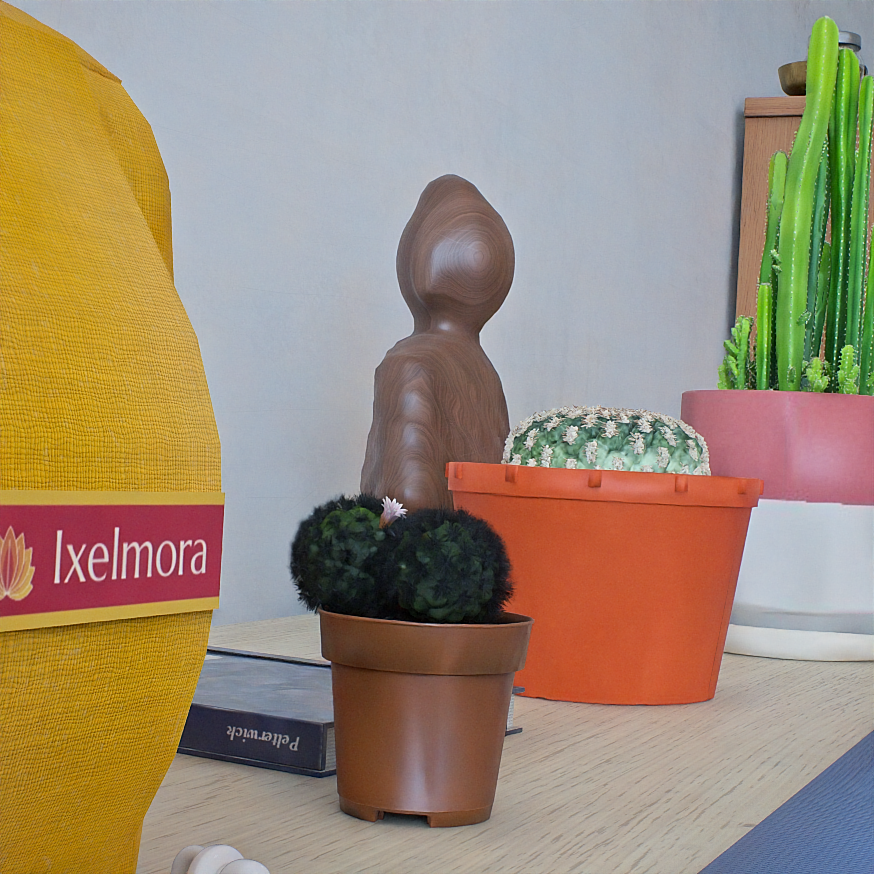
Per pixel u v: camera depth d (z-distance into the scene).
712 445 1.027
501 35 1.459
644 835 0.493
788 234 1.036
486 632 0.484
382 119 1.247
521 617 0.522
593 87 1.695
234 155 1.053
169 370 0.244
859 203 1.038
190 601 0.243
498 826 0.495
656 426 0.801
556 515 0.760
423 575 0.482
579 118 1.659
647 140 1.877
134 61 0.947
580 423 0.798
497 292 1.003
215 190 1.034
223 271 1.047
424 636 0.479
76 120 0.256
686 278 2.053
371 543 0.507
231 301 1.058
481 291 0.996
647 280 1.900
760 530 1.002
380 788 0.488
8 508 0.204
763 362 1.046
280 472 1.127
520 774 0.581
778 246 1.073
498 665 0.488
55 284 0.226
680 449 0.796
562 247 1.629
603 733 0.682
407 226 1.015
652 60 1.882
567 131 1.628
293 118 1.121
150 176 0.301
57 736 0.223
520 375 1.538
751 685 0.866
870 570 1.000
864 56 3.166
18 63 0.248
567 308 1.650
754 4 2.324
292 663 0.708
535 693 0.773
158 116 0.972
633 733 0.686
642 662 0.765
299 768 0.558
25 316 0.216
